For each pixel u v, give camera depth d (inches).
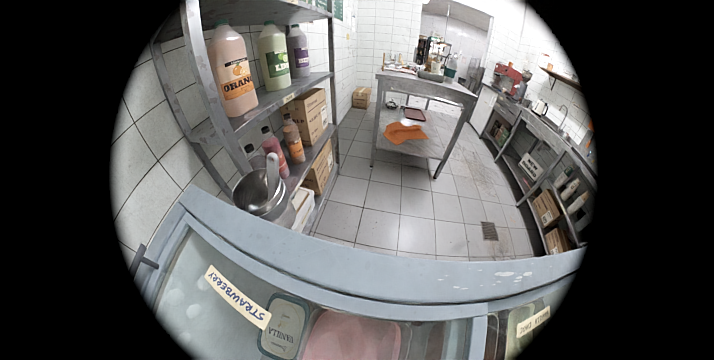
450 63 32.39
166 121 9.39
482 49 140.63
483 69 67.96
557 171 31.70
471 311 3.38
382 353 6.43
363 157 63.98
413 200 48.98
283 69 19.15
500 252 32.65
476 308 3.40
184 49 7.78
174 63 7.45
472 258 33.35
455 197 49.45
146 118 6.41
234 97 12.50
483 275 4.17
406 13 59.62
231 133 11.24
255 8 9.46
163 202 10.21
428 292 4.14
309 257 5.15
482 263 4.55
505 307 3.26
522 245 32.07
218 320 6.46
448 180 55.41
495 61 59.85
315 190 41.92
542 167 42.10
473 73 160.64
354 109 100.30
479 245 35.81
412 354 6.07
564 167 27.31
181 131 12.05
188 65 9.58
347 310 3.99
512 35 40.04
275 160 9.15
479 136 81.99
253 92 14.64
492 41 51.23
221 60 9.21
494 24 41.93
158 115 8.00
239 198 9.91
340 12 45.65
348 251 5.38
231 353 5.97
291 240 5.57
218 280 4.05
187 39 4.01
